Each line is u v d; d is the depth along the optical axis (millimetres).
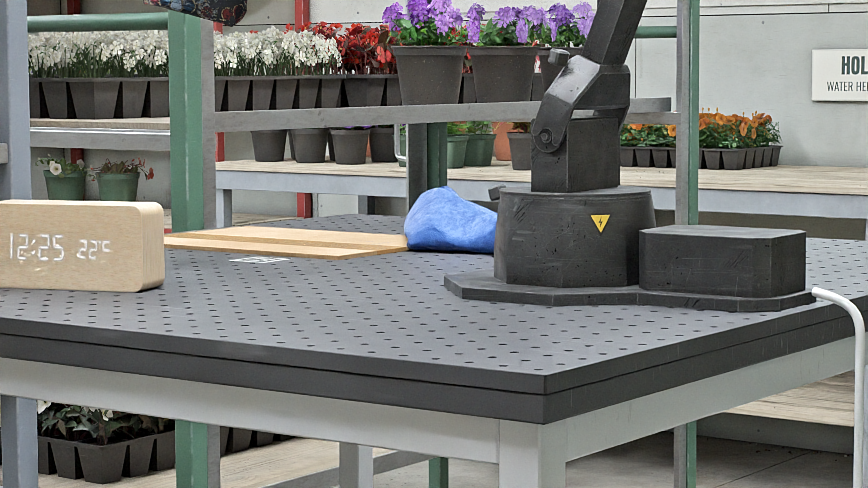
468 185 5096
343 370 1236
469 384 1179
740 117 5161
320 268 1749
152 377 1352
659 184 4744
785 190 4543
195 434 2401
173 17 2359
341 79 3095
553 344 1269
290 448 2886
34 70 2761
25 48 2147
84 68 2685
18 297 1541
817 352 1486
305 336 1312
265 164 5549
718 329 1337
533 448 1169
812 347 1457
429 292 1561
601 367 1199
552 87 1517
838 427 5360
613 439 1238
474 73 3112
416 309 1453
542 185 1532
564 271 1506
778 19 5372
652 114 3393
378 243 1945
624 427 1248
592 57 1526
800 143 5362
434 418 1211
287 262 1803
